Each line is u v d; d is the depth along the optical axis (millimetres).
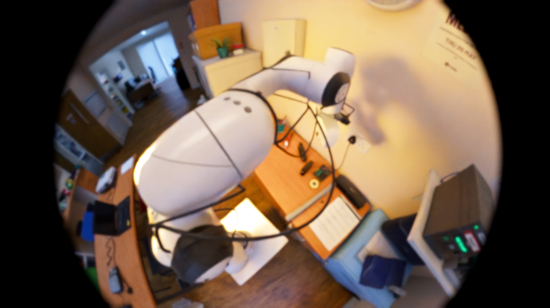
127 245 481
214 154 106
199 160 99
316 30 444
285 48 575
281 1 440
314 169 887
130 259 428
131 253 457
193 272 98
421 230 198
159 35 3136
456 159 209
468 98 118
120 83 2307
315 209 726
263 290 901
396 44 239
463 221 88
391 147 463
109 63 1614
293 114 1013
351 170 769
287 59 251
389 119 418
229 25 723
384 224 544
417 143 344
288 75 255
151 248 483
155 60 3792
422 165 350
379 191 625
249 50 898
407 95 307
